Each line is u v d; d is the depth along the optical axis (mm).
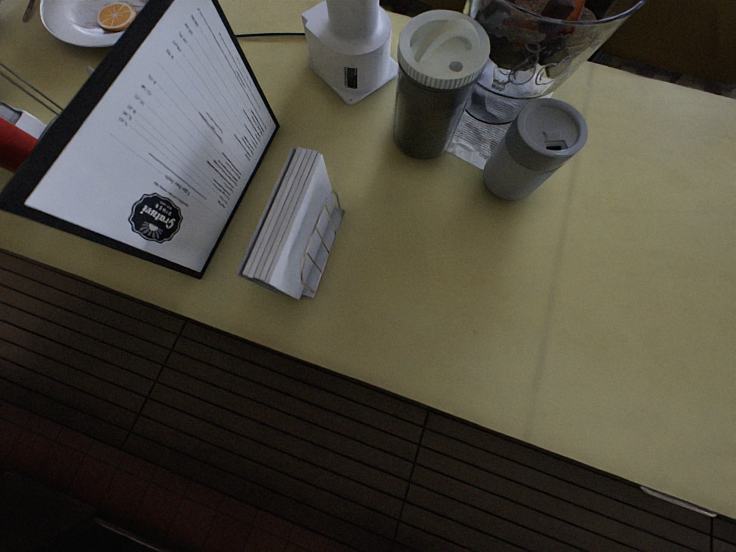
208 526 1119
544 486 1158
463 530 1118
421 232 444
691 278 426
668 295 419
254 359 1285
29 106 506
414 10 1842
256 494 1148
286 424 1215
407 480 1171
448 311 412
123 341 1304
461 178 470
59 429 1207
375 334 403
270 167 474
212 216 406
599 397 382
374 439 1201
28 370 1270
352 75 476
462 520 1127
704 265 432
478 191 464
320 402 1239
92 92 235
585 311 413
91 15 552
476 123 499
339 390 1252
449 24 311
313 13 465
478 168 475
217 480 1160
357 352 397
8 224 446
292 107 507
